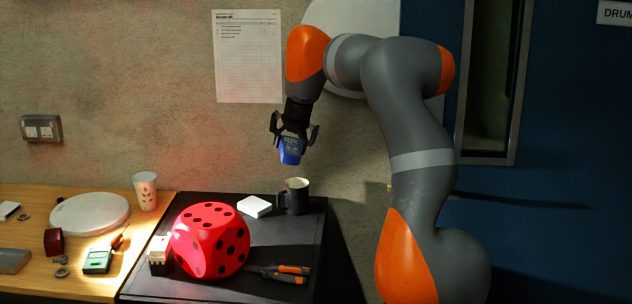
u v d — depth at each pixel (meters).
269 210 1.892
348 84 1.378
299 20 1.771
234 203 1.944
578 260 1.853
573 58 1.582
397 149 1.194
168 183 2.038
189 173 2.016
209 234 1.487
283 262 1.641
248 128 1.930
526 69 1.605
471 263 1.138
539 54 1.587
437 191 1.160
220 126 1.935
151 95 1.906
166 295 1.497
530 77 1.616
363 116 1.885
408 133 1.173
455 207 1.804
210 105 1.906
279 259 1.654
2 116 1.978
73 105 1.941
